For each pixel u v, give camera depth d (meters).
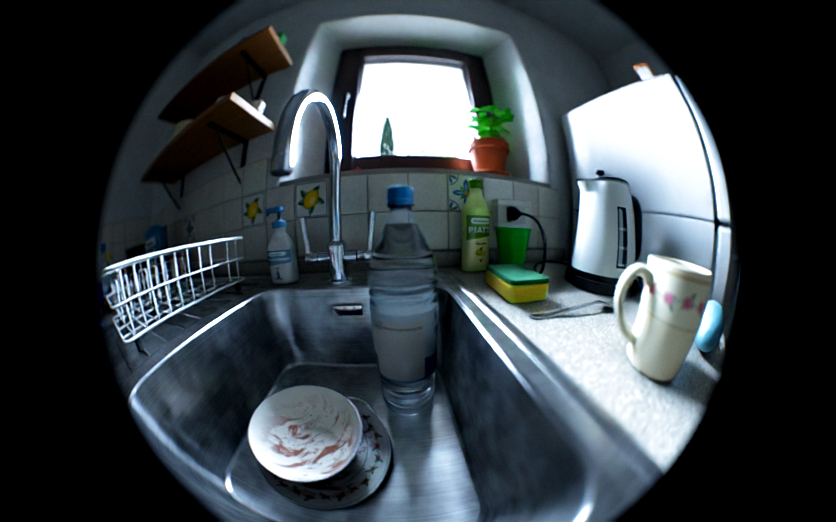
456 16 0.304
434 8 0.280
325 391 0.209
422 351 0.214
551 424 0.070
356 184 0.439
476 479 0.121
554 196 0.506
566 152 0.487
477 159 0.539
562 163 0.495
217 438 0.075
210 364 0.130
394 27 0.370
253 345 0.239
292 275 0.353
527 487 0.056
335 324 0.343
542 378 0.105
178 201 0.320
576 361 0.113
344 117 0.537
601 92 0.422
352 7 0.233
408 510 0.086
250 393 0.188
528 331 0.175
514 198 0.493
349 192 0.441
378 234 0.471
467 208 0.405
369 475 0.125
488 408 0.148
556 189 0.506
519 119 0.538
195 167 0.313
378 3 0.241
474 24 0.324
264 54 0.188
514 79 0.469
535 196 0.498
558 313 0.194
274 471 0.071
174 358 0.070
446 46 0.505
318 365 0.345
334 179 0.323
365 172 0.442
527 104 0.474
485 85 0.596
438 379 0.322
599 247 0.239
